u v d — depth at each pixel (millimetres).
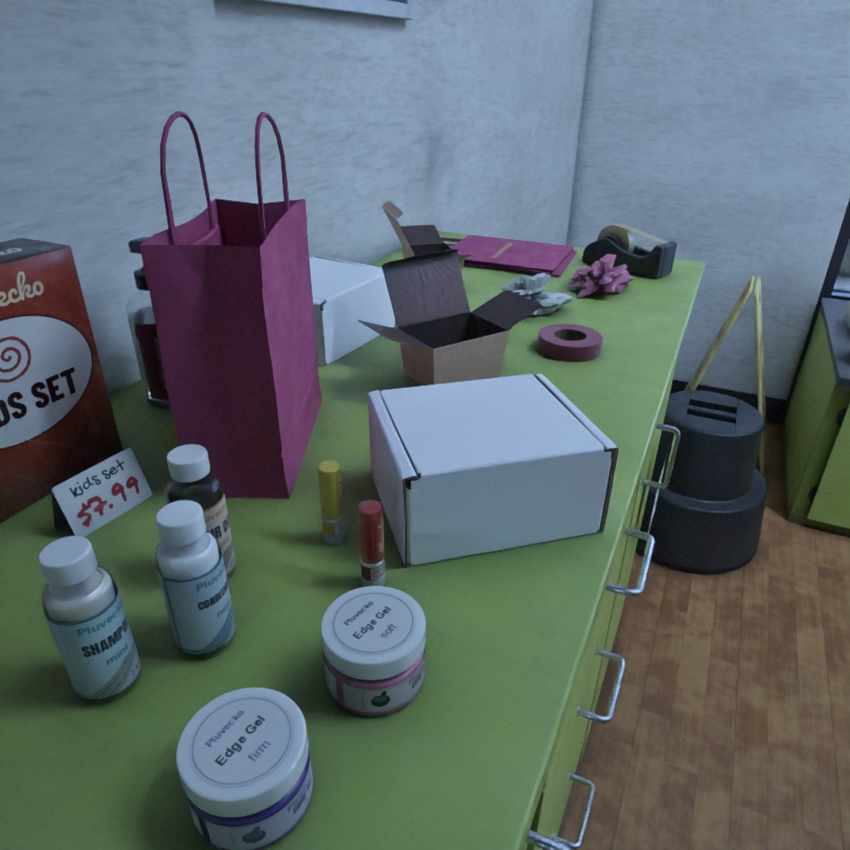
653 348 837
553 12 1811
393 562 475
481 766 338
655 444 1177
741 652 1550
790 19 1986
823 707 1417
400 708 365
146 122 675
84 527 496
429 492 442
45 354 511
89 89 609
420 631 359
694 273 1139
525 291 913
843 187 2122
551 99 1972
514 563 476
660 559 1809
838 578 1777
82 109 607
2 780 327
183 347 481
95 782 327
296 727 306
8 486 507
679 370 2621
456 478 443
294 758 292
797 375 2470
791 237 2249
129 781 328
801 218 2211
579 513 491
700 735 1356
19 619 422
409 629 360
